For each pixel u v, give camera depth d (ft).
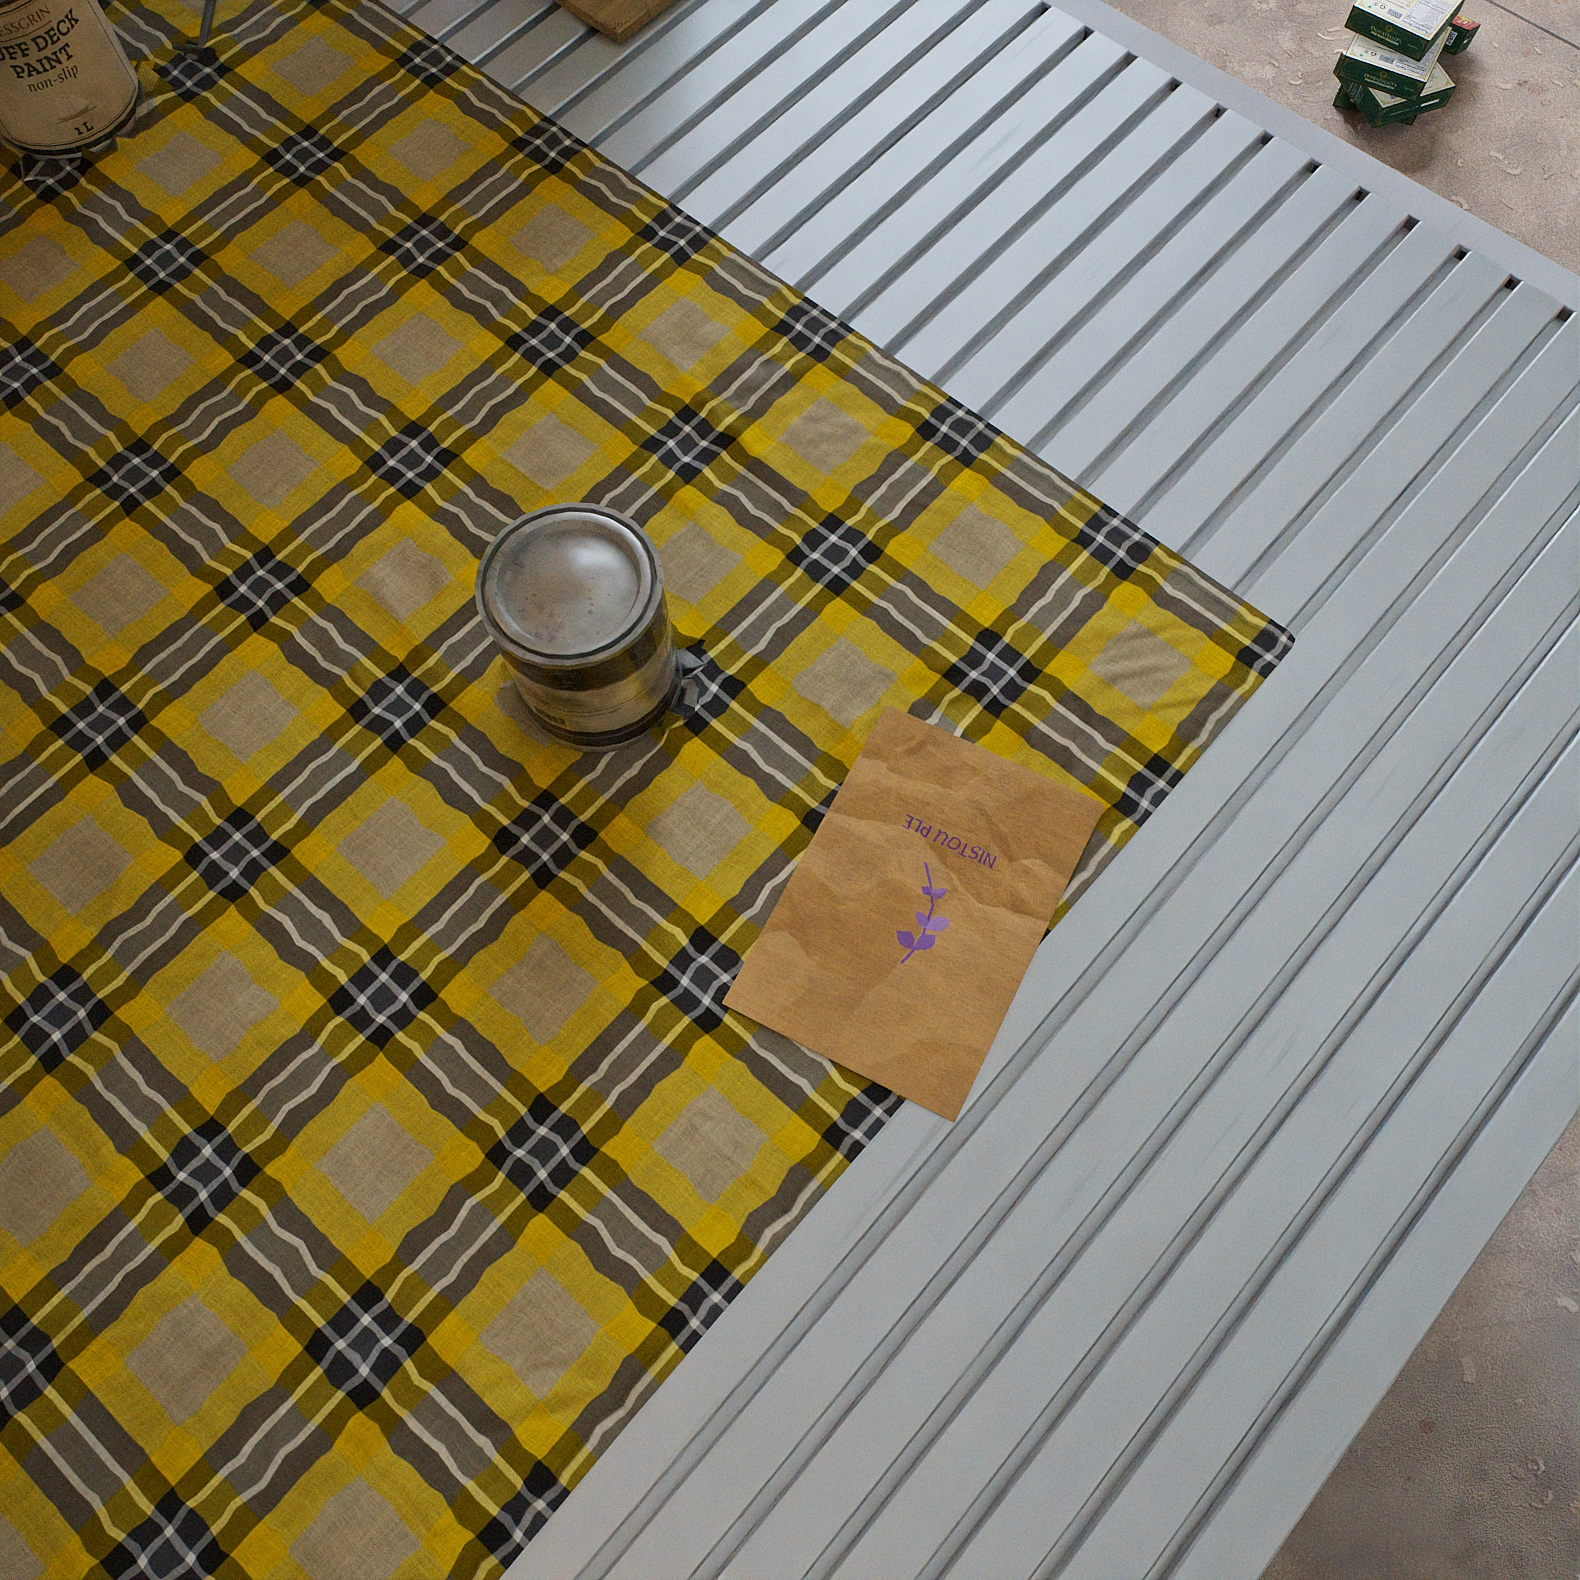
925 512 2.782
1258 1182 2.292
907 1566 2.092
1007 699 2.624
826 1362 2.200
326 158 3.159
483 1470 2.147
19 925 2.489
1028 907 2.465
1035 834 2.517
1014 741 2.592
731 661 2.661
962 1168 2.308
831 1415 2.207
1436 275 3.036
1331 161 3.124
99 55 3.031
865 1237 2.307
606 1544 2.114
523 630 2.275
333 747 2.610
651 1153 2.322
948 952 2.439
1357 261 3.005
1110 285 3.006
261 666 2.676
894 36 3.277
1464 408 2.858
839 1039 2.384
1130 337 2.939
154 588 2.745
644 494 2.808
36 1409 2.190
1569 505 2.813
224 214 3.102
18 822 2.563
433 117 3.201
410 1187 2.308
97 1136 2.346
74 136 3.108
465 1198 2.300
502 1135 2.337
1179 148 3.172
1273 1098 2.342
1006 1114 2.339
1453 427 2.841
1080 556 2.738
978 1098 2.353
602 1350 2.209
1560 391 2.870
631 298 2.995
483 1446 2.160
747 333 2.955
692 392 2.900
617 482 2.820
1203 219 3.055
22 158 3.138
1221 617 2.682
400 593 2.732
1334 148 3.139
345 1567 2.101
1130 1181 2.333
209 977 2.447
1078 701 2.620
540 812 2.554
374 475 2.836
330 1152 2.331
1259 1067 2.362
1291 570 2.722
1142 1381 2.182
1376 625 2.679
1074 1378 2.221
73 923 2.489
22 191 3.137
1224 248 3.033
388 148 3.168
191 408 2.906
